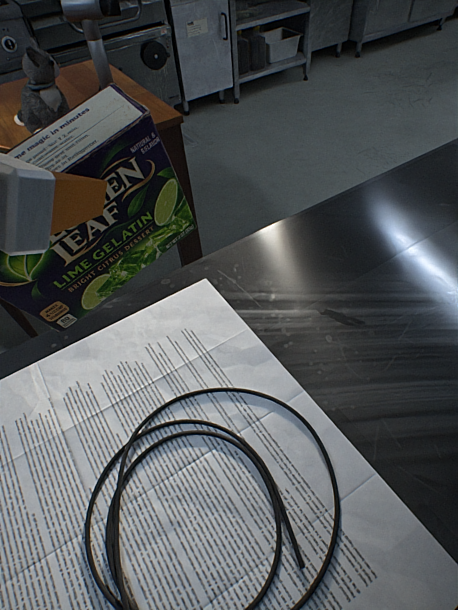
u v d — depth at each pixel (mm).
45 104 1034
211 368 465
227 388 441
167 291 551
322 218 632
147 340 497
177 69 2566
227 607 317
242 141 2563
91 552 347
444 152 737
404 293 520
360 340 477
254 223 2005
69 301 173
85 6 1050
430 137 2448
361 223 618
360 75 3143
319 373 452
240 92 3072
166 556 344
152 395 447
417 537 340
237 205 2113
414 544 337
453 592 314
